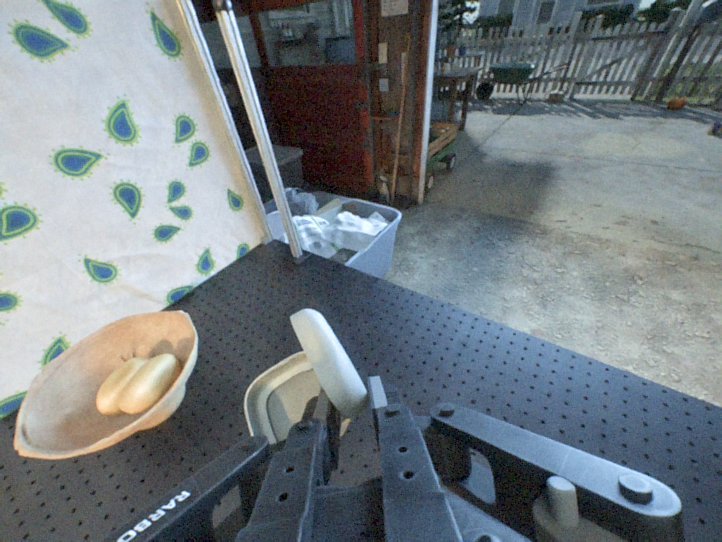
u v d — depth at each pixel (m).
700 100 4.258
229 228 0.768
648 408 0.432
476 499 0.083
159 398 0.413
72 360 0.474
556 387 0.468
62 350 0.555
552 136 3.882
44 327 0.521
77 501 0.408
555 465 0.065
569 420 0.429
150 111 0.544
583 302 1.703
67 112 0.457
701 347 1.426
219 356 0.574
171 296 0.698
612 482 0.058
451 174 3.248
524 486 0.069
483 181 3.041
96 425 0.423
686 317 1.564
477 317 0.590
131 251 0.595
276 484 0.065
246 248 0.836
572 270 1.912
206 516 0.073
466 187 2.972
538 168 3.161
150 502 0.399
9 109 0.409
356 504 0.063
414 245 2.285
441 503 0.050
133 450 0.453
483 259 2.085
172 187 0.619
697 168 2.831
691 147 3.214
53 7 0.412
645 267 1.874
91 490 0.416
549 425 0.427
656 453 0.389
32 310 0.500
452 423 0.088
